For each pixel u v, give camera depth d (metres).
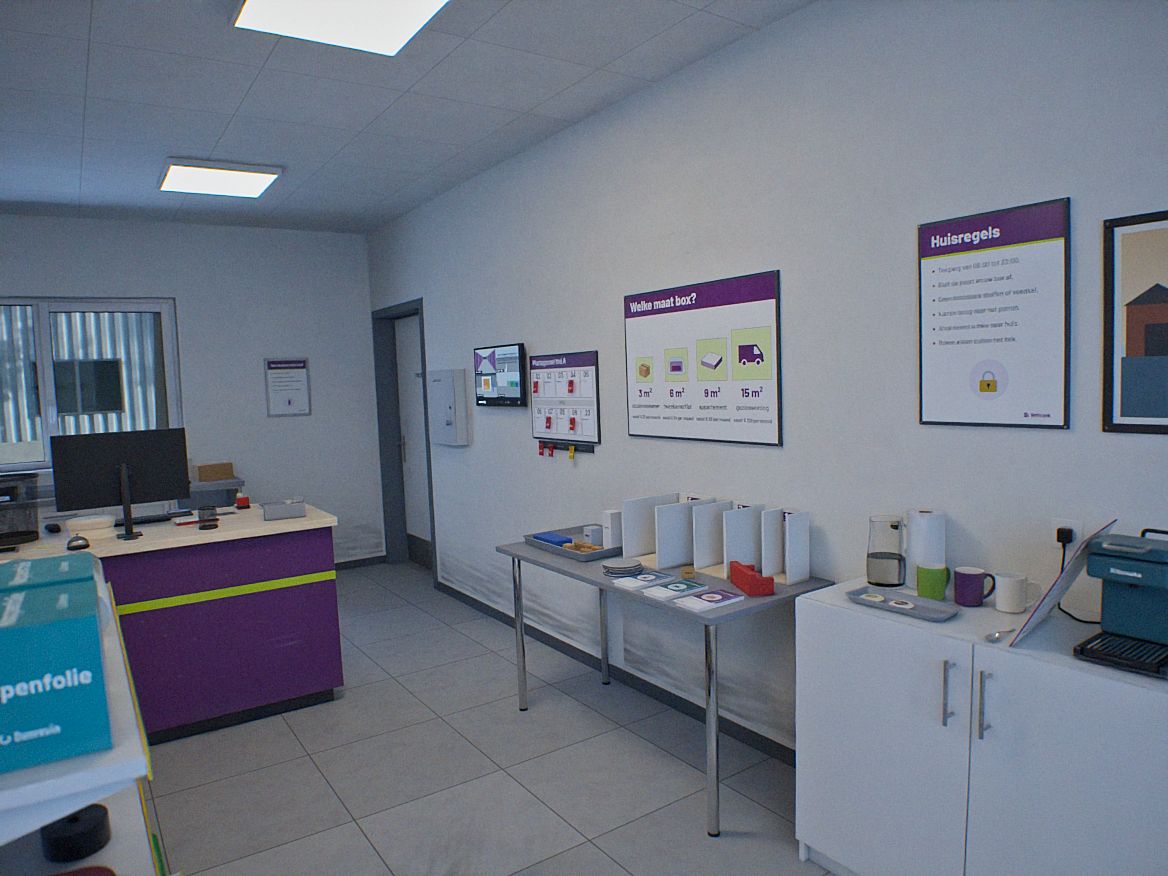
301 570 3.546
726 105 2.936
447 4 2.414
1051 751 1.666
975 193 2.167
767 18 2.675
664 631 3.513
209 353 5.705
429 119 3.614
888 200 2.401
